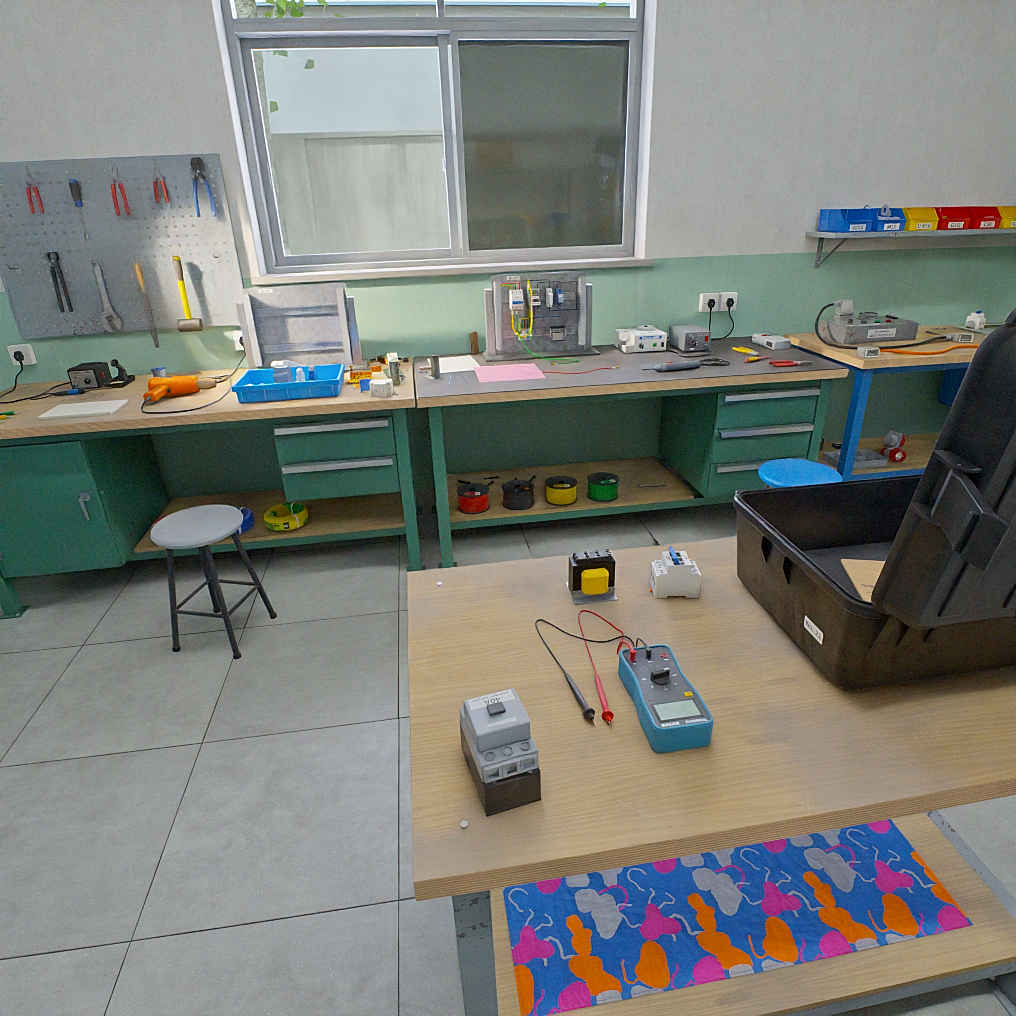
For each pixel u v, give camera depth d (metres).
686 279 3.170
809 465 2.544
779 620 1.120
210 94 2.555
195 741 1.948
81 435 2.343
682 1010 1.092
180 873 1.552
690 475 3.032
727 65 2.795
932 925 1.202
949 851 1.340
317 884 1.520
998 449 0.654
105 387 2.681
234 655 2.298
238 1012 1.272
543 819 0.799
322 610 2.572
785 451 2.832
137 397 2.580
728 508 3.301
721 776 0.849
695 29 2.718
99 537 2.517
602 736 0.921
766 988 1.118
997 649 0.970
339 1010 1.272
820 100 2.912
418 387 2.571
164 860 1.585
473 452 3.384
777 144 2.966
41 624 2.535
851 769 0.851
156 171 2.589
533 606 1.224
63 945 1.397
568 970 1.157
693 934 1.207
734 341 3.205
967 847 1.365
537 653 1.096
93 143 2.562
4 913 1.464
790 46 2.799
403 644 2.357
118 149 2.584
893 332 3.100
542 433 3.398
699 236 3.091
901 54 2.879
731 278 3.202
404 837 1.630
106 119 2.535
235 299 2.875
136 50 2.456
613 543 3.001
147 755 1.901
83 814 1.713
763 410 2.730
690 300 3.217
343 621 2.499
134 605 2.643
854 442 2.979
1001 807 1.643
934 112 3.008
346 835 1.640
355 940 1.398
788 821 0.787
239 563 2.937
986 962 1.138
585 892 1.291
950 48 2.898
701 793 0.826
